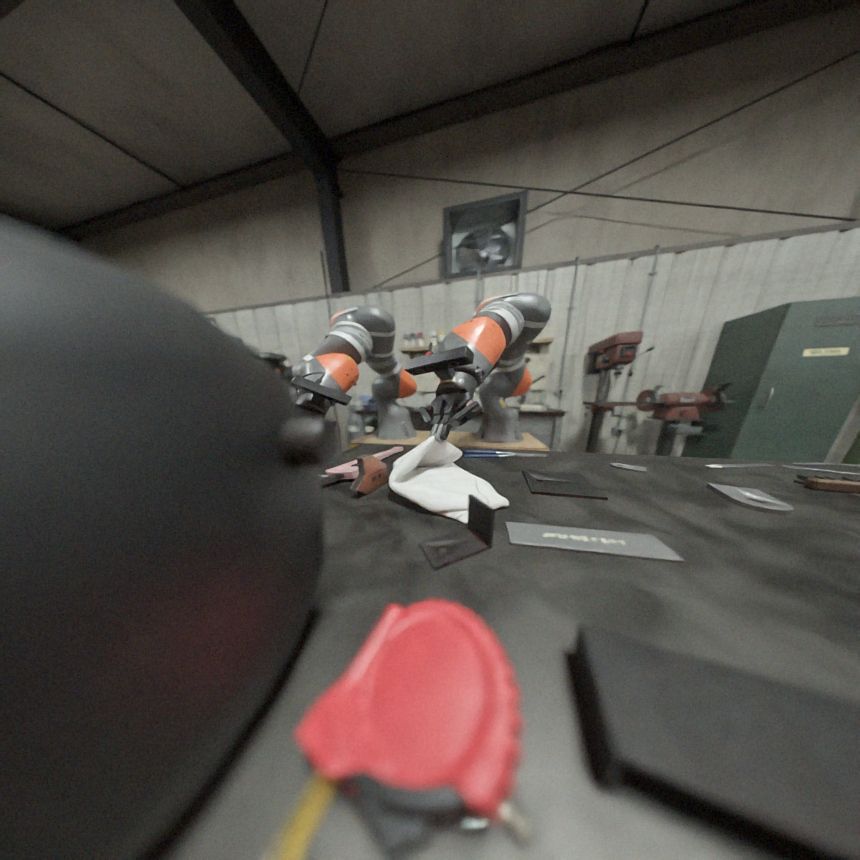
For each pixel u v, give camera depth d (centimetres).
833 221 169.8
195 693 6.8
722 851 7.5
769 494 33.0
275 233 269.4
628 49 160.2
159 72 173.2
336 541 23.7
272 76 166.2
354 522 27.2
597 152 187.2
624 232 198.3
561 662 12.8
